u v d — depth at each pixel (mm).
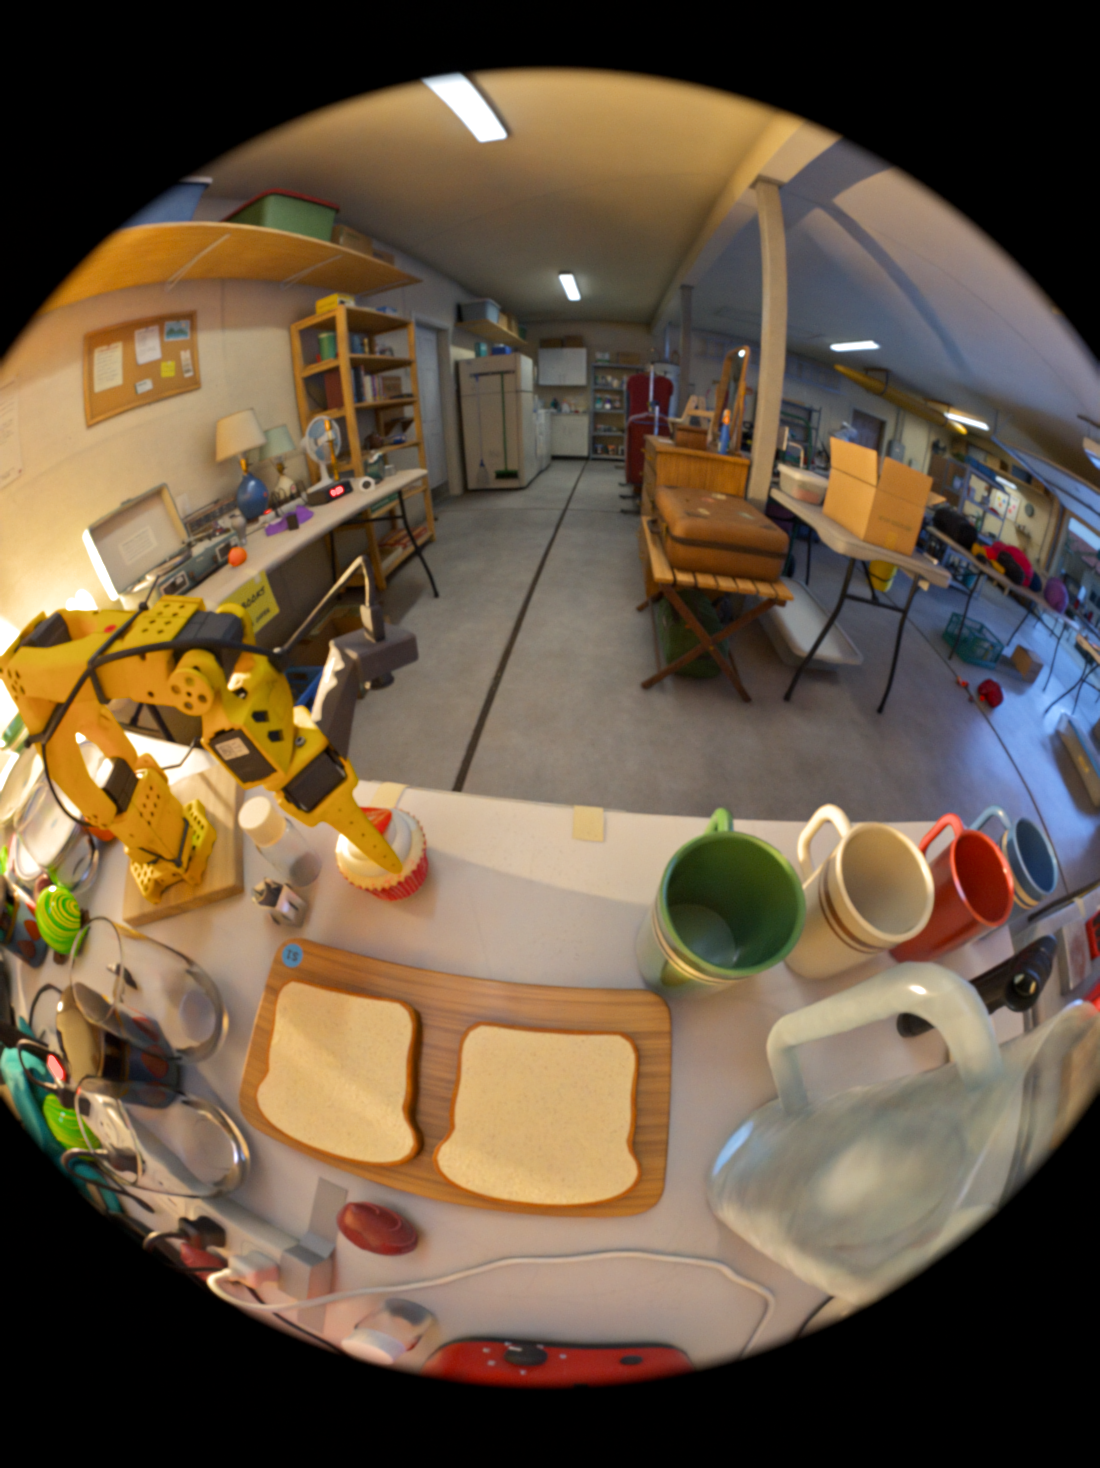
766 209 474
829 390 4499
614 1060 174
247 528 1250
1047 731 1367
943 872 177
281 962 215
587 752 1377
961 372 1507
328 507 1277
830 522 1157
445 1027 197
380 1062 168
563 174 685
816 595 2360
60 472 411
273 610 955
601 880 289
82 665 102
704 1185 123
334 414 1580
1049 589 1230
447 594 2257
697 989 186
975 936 144
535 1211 111
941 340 1177
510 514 3476
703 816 1180
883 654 1866
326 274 1004
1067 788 1013
